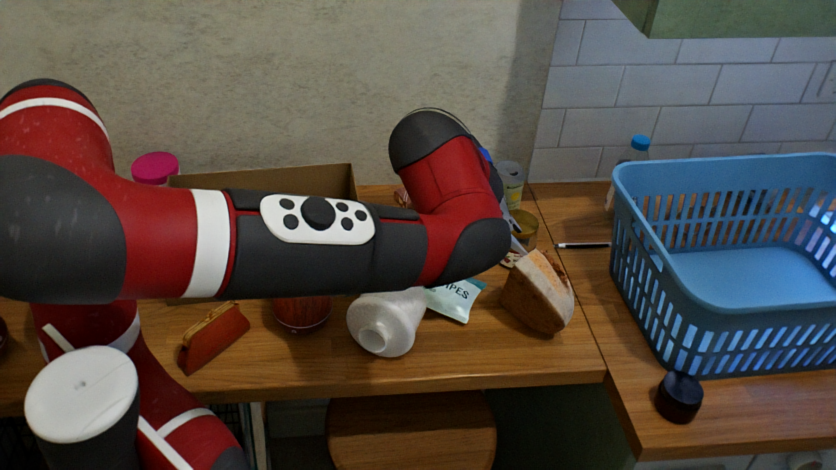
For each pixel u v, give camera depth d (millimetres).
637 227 1254
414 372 1063
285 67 1277
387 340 1029
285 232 552
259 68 1274
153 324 1126
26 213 467
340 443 1221
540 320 1091
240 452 752
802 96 1406
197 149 1364
